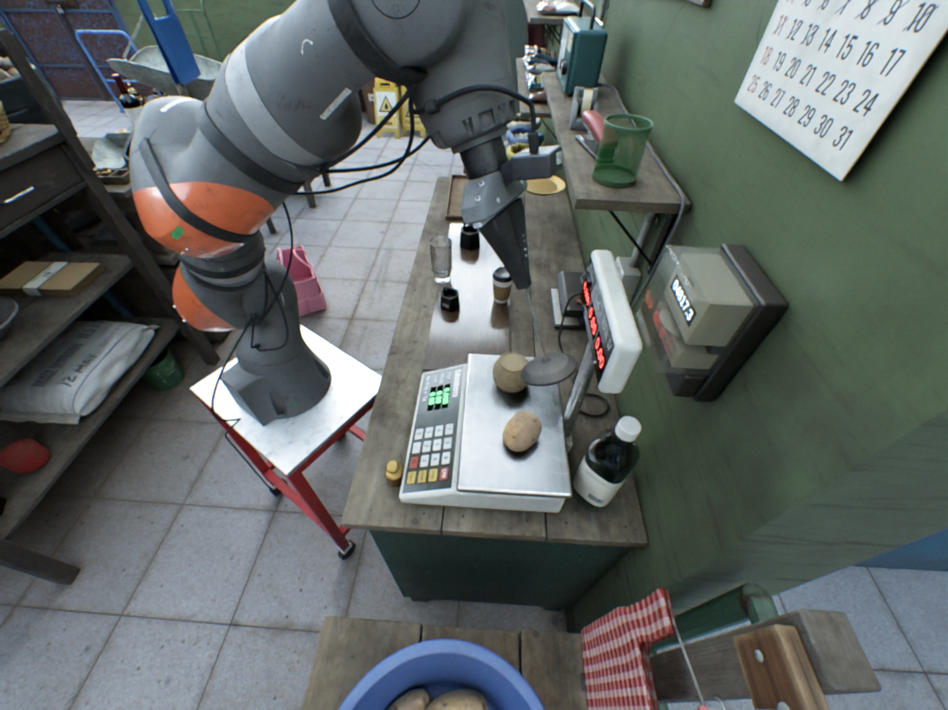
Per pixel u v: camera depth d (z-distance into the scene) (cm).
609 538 77.3
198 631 135.4
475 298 126.5
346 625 73.4
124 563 149.4
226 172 43.9
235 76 39.1
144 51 212.3
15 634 133.4
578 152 82.2
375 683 58.8
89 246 189.9
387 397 99.6
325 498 168.2
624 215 102.0
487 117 37.7
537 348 112.4
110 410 162.2
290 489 149.6
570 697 66.9
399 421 94.8
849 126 36.8
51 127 132.9
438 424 86.5
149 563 149.6
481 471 73.9
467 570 106.0
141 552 152.1
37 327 140.0
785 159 46.4
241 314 85.7
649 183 72.5
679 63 75.1
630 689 47.8
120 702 122.3
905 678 129.5
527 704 57.5
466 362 107.7
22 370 156.1
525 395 86.2
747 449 50.5
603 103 106.6
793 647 30.1
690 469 63.8
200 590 143.8
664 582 70.2
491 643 71.9
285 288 91.9
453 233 153.3
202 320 82.5
